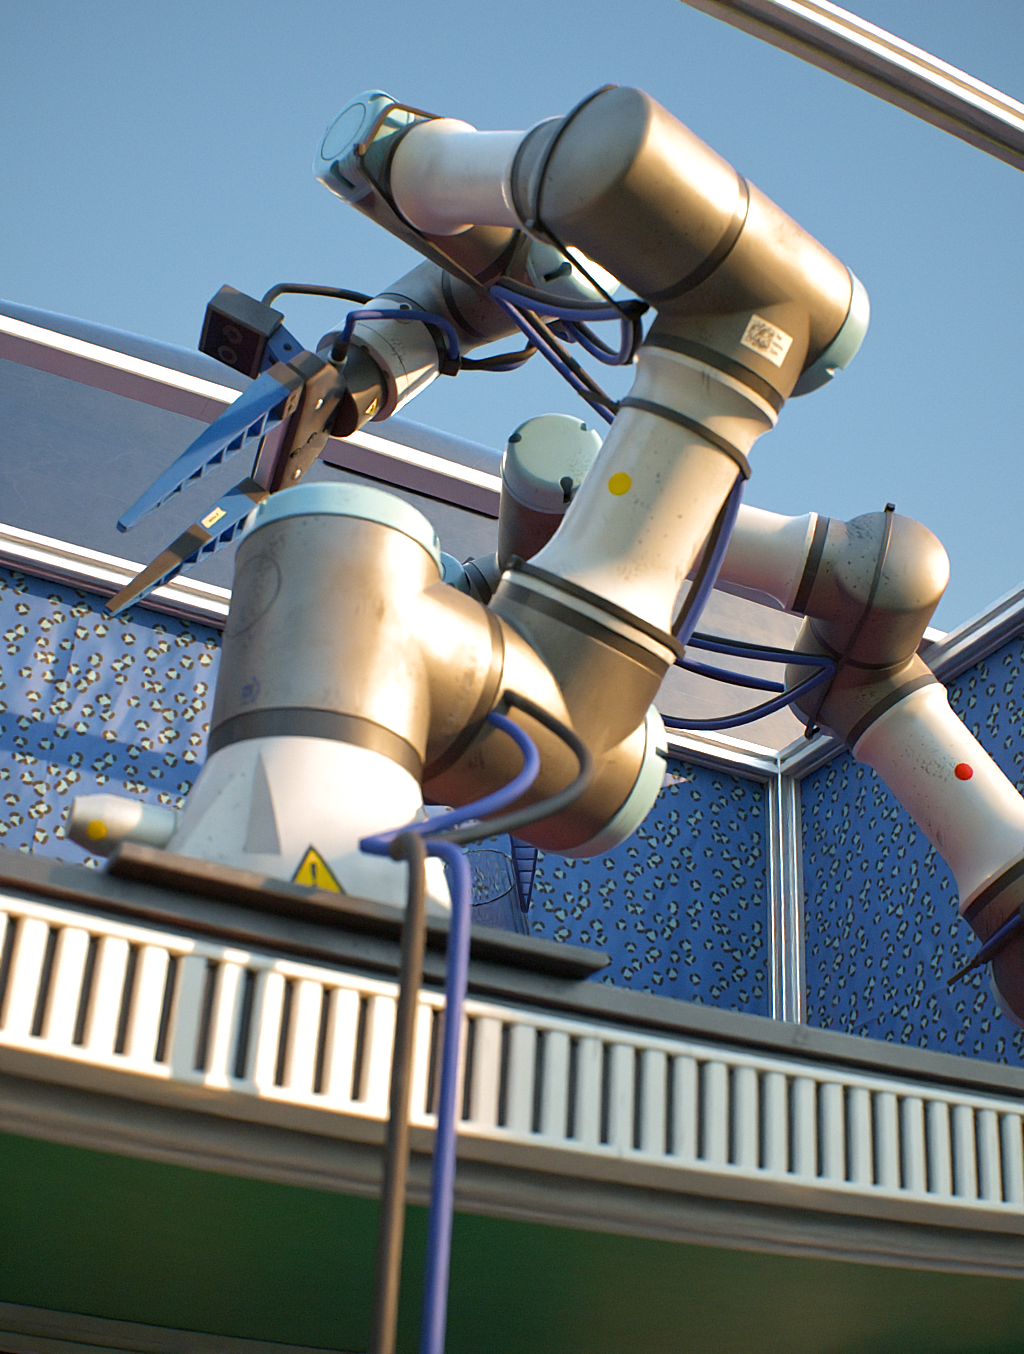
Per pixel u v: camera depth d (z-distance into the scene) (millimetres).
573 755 735
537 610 738
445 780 717
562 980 594
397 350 952
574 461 981
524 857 1240
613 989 602
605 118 692
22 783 1446
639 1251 825
